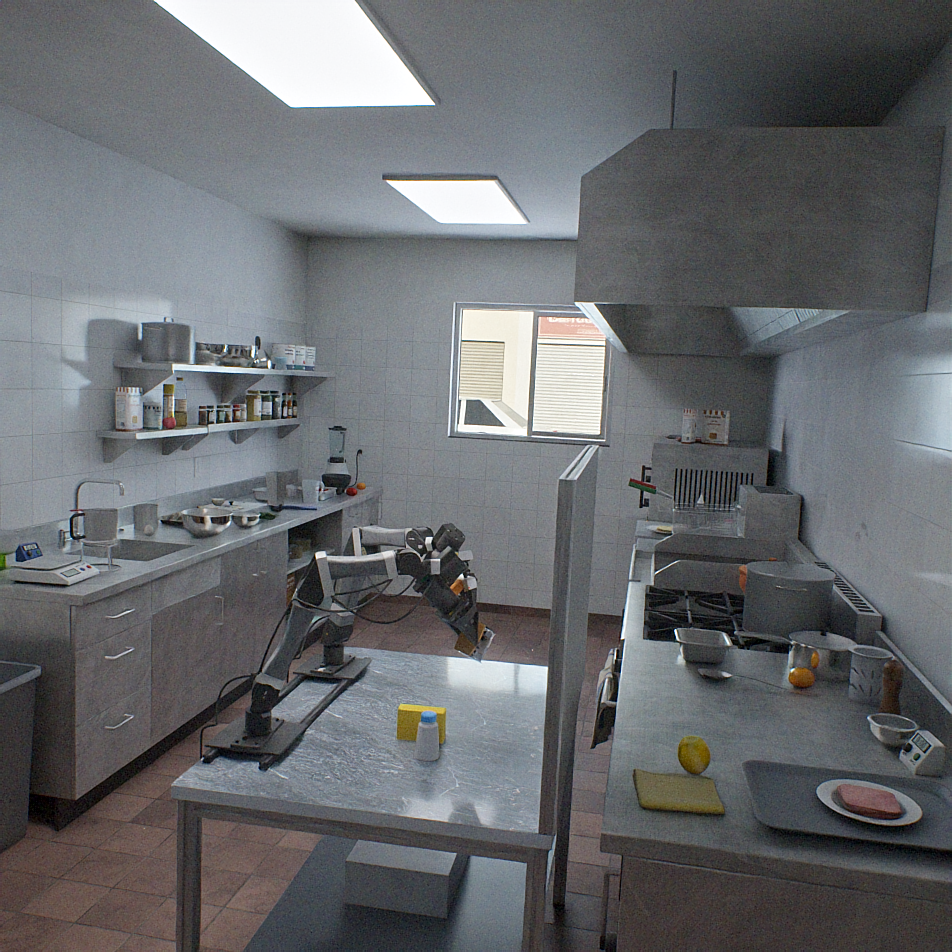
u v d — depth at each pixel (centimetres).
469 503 670.1
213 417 522.4
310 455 692.1
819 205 261.4
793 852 158.6
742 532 451.6
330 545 594.7
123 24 272.1
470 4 246.0
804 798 178.9
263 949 231.7
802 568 300.4
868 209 258.8
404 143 394.1
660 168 269.3
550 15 250.8
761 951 158.9
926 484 247.6
